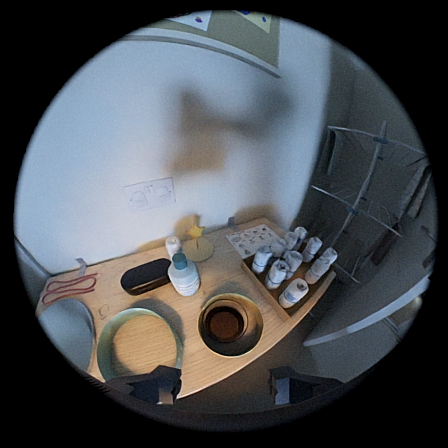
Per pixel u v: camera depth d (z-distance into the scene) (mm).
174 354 177
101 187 250
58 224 206
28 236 141
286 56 239
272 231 550
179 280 251
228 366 167
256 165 476
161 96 212
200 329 229
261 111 353
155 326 219
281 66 249
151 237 413
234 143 383
